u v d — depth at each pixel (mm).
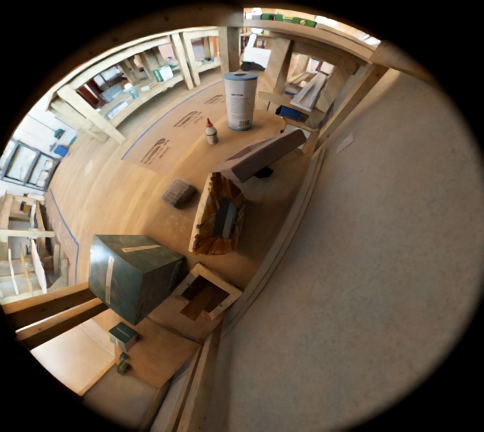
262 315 337
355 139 267
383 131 133
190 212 428
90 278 184
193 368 224
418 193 69
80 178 757
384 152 141
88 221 707
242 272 410
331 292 175
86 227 702
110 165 759
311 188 540
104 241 203
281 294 332
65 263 618
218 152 452
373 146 178
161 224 424
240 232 417
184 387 134
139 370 311
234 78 189
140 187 731
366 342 55
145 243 343
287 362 120
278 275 435
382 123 130
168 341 369
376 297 88
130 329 358
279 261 493
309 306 201
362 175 217
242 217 416
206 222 247
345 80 209
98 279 185
